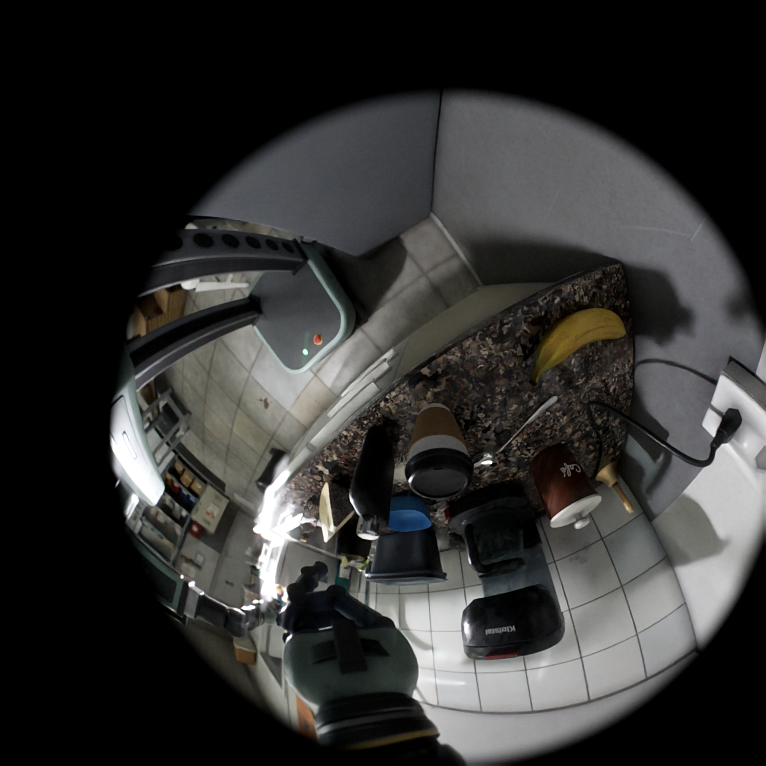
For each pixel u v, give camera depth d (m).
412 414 0.247
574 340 0.159
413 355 0.472
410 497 0.340
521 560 0.288
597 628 0.212
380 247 0.631
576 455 0.345
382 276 0.747
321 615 0.089
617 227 0.088
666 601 0.134
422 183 0.282
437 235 0.641
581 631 0.231
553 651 0.228
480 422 0.266
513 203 0.197
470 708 0.161
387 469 0.243
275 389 1.023
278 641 0.728
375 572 0.388
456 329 0.409
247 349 0.792
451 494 0.184
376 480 0.199
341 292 0.619
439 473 0.159
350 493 0.171
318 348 0.701
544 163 0.074
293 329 0.619
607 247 0.126
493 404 0.249
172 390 0.639
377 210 0.328
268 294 0.483
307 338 0.661
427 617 0.467
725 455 0.068
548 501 0.268
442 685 0.251
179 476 1.173
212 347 0.668
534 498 0.436
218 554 1.364
